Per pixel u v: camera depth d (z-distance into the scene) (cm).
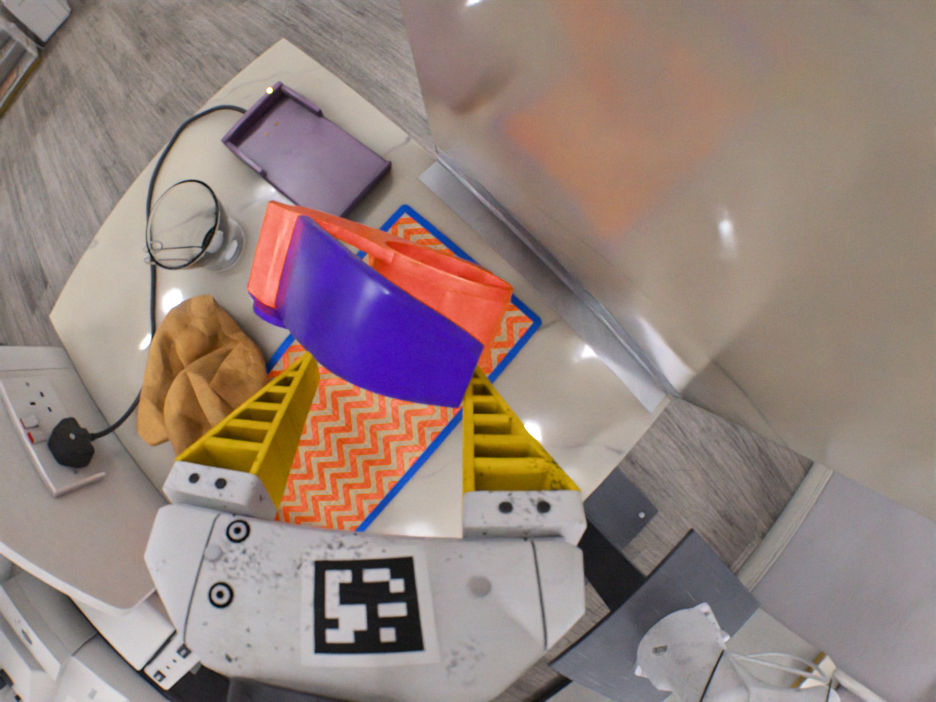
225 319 35.8
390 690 6.9
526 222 36.4
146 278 37.1
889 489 12.4
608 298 35.0
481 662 7.7
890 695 31.6
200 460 12.6
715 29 6.6
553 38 11.8
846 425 14.0
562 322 42.0
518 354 41.4
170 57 105.5
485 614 8.7
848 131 5.6
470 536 11.5
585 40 10.7
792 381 16.7
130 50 102.4
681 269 19.3
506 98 18.7
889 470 11.8
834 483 115.9
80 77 98.5
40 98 94.1
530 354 41.6
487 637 8.2
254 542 9.6
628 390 42.7
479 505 11.7
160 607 26.1
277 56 38.8
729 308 17.8
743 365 21.0
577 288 41.0
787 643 63.2
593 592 120.8
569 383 42.0
